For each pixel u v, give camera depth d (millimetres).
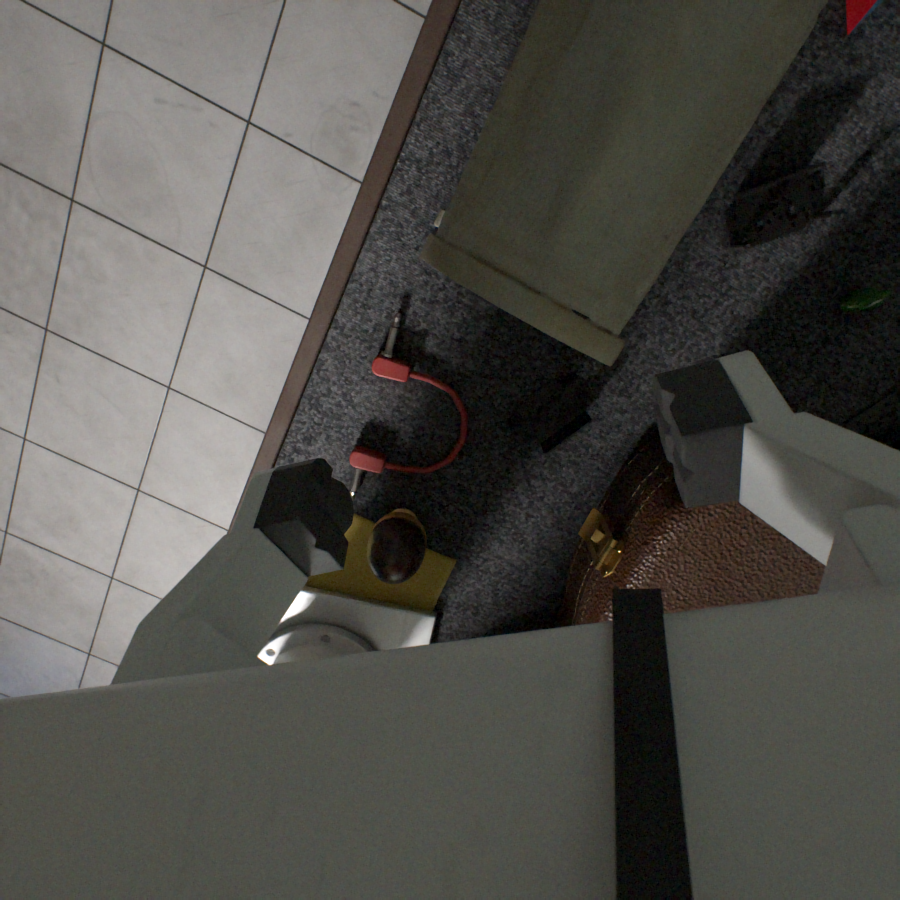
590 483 414
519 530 433
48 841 57
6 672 1611
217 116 1047
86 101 1052
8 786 64
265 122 1046
